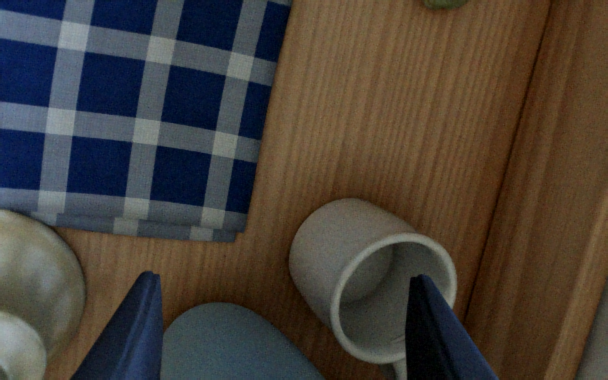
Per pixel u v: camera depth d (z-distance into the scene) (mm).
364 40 346
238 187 342
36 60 295
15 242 302
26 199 309
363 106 357
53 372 341
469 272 412
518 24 374
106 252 333
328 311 322
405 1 348
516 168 389
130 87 312
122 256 336
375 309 372
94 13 298
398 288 372
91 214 321
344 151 360
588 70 350
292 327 381
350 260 315
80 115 307
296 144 350
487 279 404
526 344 373
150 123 319
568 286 351
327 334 390
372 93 356
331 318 319
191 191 334
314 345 389
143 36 307
